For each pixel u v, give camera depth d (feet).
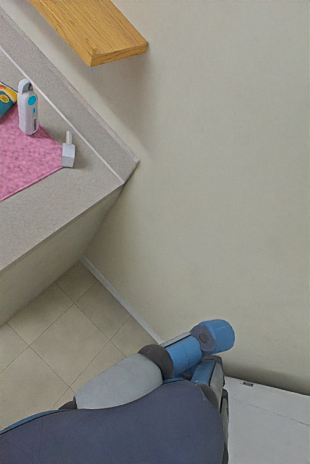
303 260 1.627
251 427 2.253
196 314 3.135
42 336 4.106
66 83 1.964
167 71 1.423
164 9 1.232
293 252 1.639
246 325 2.554
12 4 1.862
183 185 1.907
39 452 0.189
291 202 1.436
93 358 4.328
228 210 1.776
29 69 2.123
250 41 1.094
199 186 1.811
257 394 2.458
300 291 1.807
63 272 4.399
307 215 1.422
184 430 0.248
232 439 2.297
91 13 1.250
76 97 1.965
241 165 1.495
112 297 4.852
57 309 4.348
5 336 3.884
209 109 1.406
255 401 2.411
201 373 0.355
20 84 1.604
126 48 1.279
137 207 2.496
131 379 0.278
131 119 1.826
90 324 4.502
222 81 1.270
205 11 1.130
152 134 1.788
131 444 0.220
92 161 2.202
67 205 1.957
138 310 4.555
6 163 1.842
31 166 1.922
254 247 1.833
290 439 1.930
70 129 2.218
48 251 2.205
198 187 1.823
